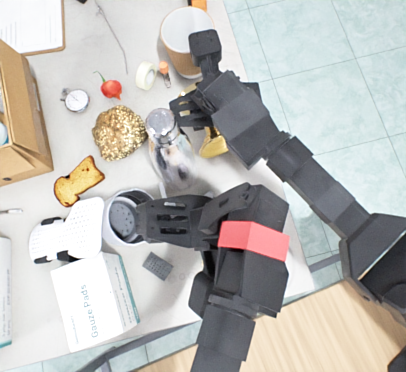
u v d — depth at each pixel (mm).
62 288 526
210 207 369
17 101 599
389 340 606
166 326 612
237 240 318
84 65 756
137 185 681
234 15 1670
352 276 382
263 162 682
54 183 680
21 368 1307
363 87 1544
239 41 1632
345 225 398
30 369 1305
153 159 517
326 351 605
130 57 757
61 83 747
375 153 1464
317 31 1628
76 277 529
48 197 683
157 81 739
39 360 607
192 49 513
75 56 763
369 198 1416
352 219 400
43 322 623
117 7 792
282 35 1631
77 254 543
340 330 613
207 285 367
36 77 754
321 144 1484
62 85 746
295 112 1527
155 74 731
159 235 385
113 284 537
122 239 637
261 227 318
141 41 766
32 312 628
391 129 1488
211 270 386
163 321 615
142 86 702
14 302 634
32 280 643
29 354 610
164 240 388
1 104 663
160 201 395
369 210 1404
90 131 715
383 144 1472
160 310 620
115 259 599
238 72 736
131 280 635
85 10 794
